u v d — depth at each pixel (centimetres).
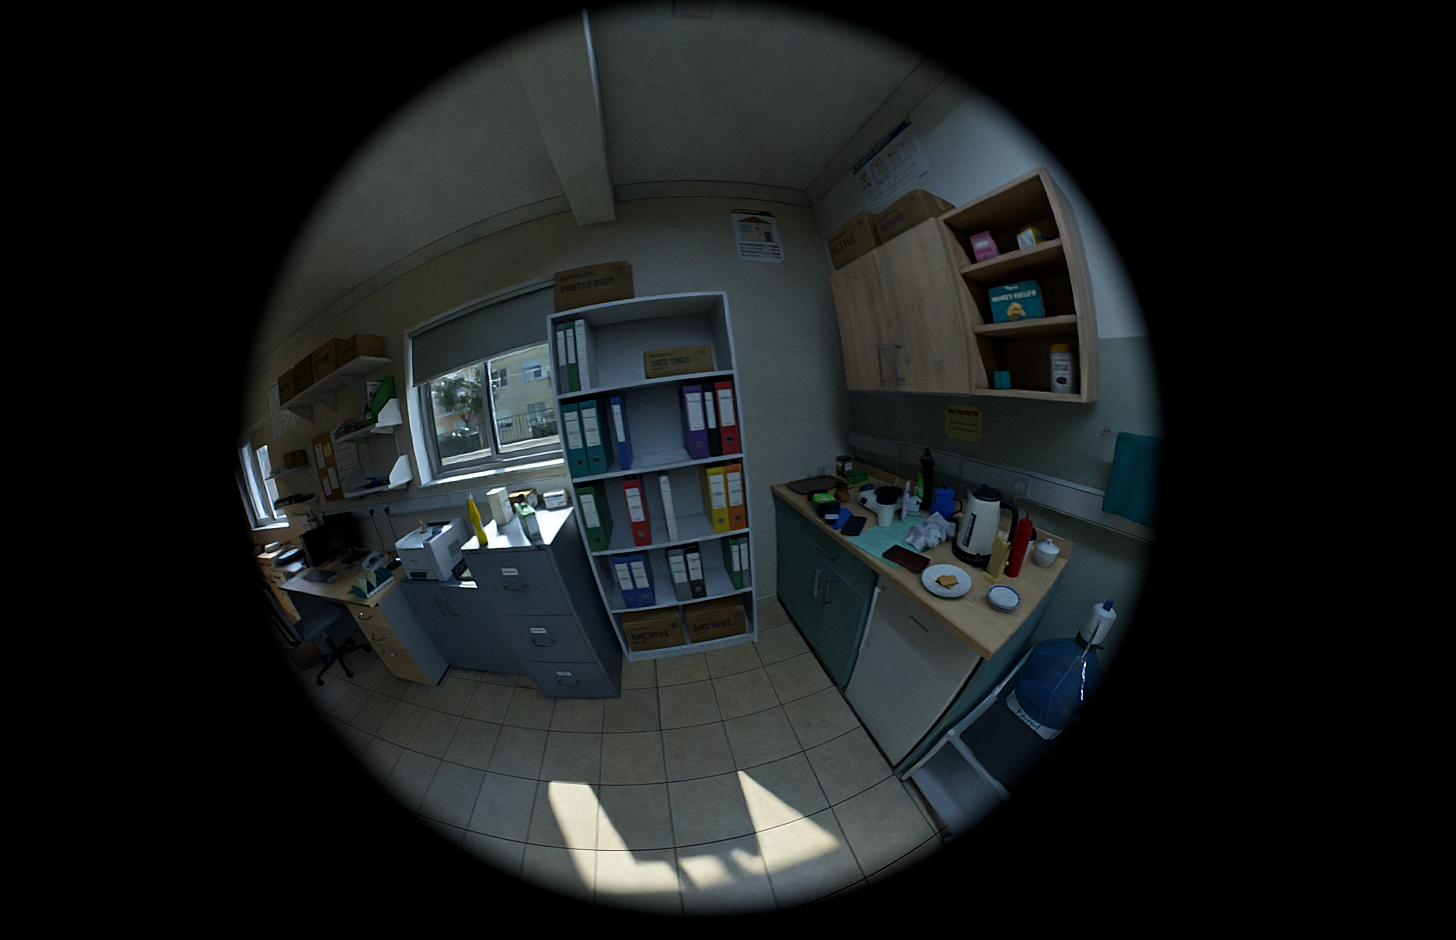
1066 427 42.1
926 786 36.3
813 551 129.0
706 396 126.1
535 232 122.1
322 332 90.3
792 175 116.8
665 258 139.8
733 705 109.7
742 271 147.6
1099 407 30.0
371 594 78.6
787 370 162.3
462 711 84.4
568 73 29.8
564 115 45.9
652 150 92.0
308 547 84.2
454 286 118.1
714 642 150.1
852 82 41.9
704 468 137.7
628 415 150.0
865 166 85.3
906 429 126.5
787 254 149.0
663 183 122.5
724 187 130.2
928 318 71.0
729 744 86.4
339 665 70.6
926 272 64.3
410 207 64.4
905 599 68.0
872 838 29.4
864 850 26.4
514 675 122.6
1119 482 23.1
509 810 41.5
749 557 144.6
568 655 107.0
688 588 141.2
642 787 64.7
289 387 70.1
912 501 100.7
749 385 160.5
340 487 116.6
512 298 134.5
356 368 94.3
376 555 112.7
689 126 77.0
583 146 64.3
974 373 60.0
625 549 131.6
